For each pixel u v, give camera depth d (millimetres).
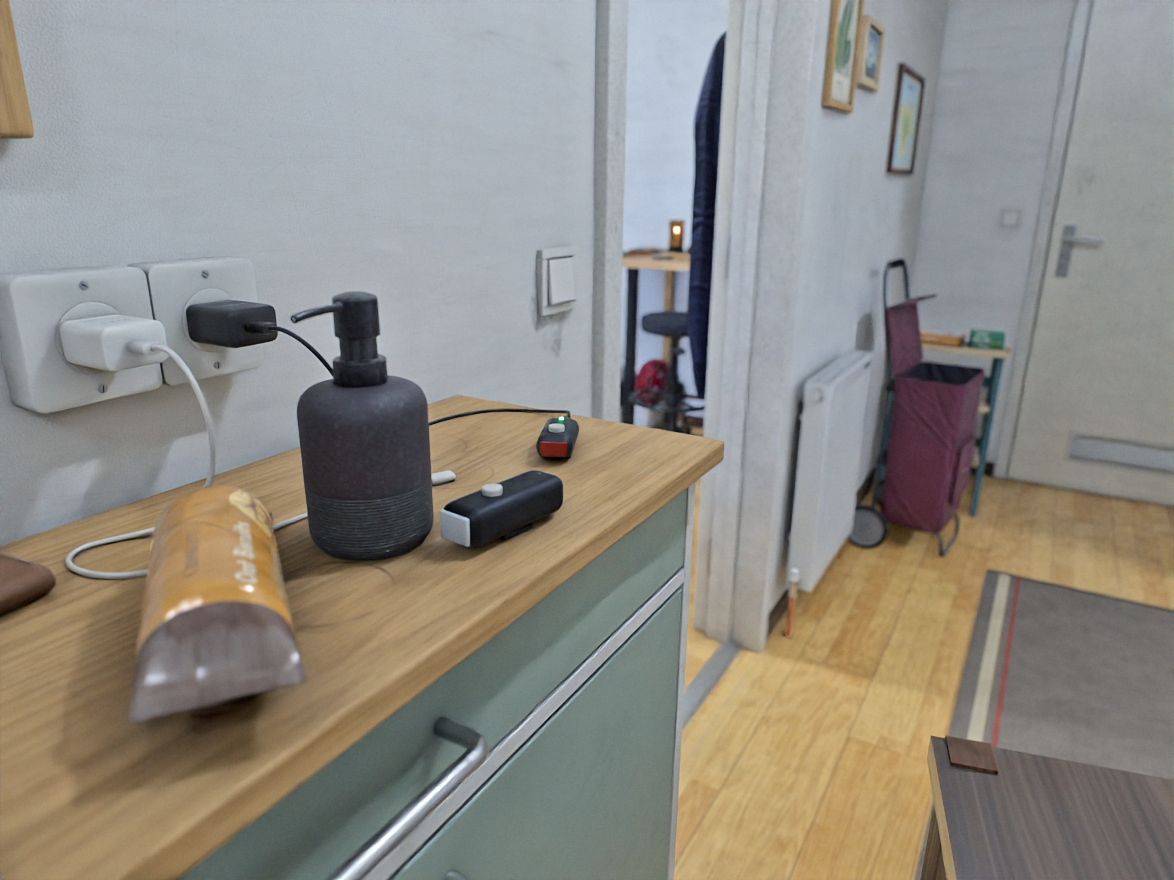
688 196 3890
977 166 3228
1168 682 2033
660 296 4106
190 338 563
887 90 2465
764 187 1826
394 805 413
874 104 2347
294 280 667
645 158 3954
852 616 2345
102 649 382
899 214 2973
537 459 651
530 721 524
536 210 953
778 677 2051
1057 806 623
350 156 697
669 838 827
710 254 1990
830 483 2221
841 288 2366
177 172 566
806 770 1724
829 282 2230
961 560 2703
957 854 577
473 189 847
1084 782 648
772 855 1504
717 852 1510
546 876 584
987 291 3326
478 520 472
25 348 474
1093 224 3062
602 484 597
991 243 3273
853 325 2594
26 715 334
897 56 2508
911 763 1748
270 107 621
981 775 655
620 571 609
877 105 2382
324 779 365
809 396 2070
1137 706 1938
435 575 456
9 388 494
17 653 378
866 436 3135
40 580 422
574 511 547
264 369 656
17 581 413
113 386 523
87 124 510
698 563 2195
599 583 580
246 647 318
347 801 381
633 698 674
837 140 2061
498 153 873
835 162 2079
